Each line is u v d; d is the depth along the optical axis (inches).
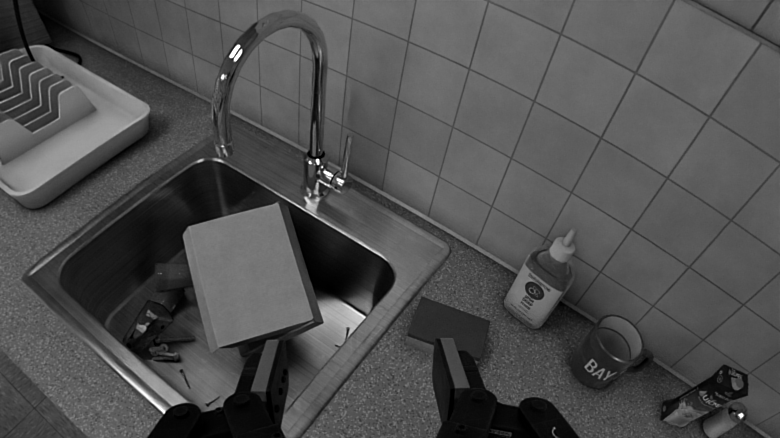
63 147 31.39
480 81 24.35
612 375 27.59
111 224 29.06
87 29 38.74
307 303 30.82
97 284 30.37
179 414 5.32
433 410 26.76
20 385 55.41
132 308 33.49
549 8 19.65
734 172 20.23
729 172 20.38
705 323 27.10
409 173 31.87
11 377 55.64
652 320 29.33
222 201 36.78
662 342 30.06
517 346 29.98
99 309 31.45
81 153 31.36
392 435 25.58
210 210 37.20
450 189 31.00
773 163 18.85
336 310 36.79
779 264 21.84
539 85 22.79
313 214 32.45
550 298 27.90
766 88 17.01
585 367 28.22
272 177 33.52
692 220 23.25
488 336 29.96
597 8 18.55
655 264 26.44
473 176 29.27
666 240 24.97
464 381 6.49
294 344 34.66
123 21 35.28
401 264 31.47
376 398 26.50
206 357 32.79
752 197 20.49
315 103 27.09
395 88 27.46
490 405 5.98
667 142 21.21
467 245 33.55
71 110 32.01
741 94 17.73
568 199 26.77
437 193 31.84
